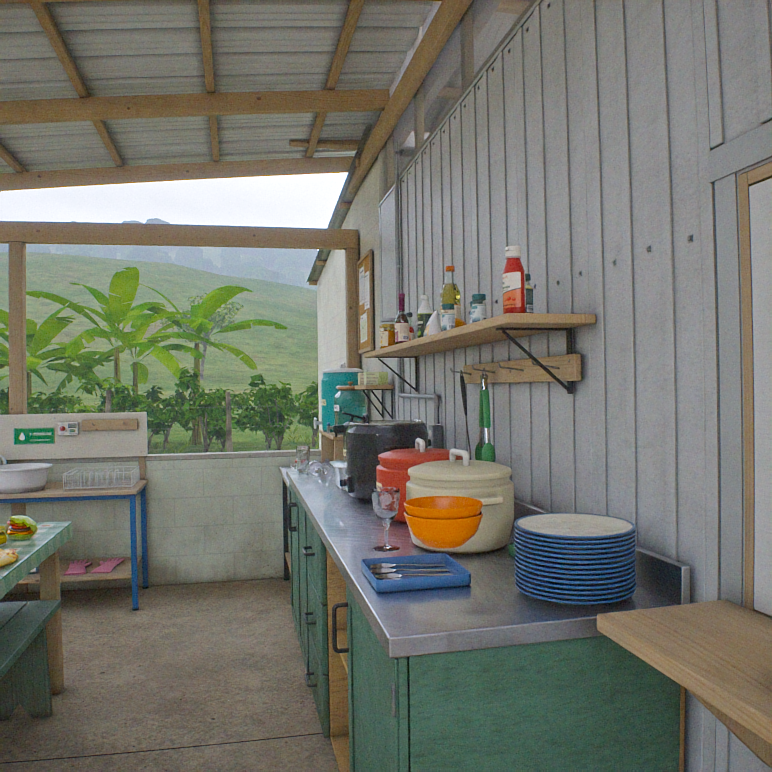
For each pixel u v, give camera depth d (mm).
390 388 3913
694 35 1311
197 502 4731
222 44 3248
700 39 1294
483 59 4171
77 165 4674
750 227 1178
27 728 2638
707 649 1013
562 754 1291
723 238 1248
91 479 4584
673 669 974
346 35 3195
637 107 1514
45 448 4495
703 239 1308
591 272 1736
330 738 2385
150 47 3199
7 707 2705
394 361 3941
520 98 2126
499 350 2361
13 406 4476
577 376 1768
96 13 2841
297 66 3574
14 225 4486
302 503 2824
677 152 1379
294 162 4902
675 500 1399
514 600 1407
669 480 1415
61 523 3047
